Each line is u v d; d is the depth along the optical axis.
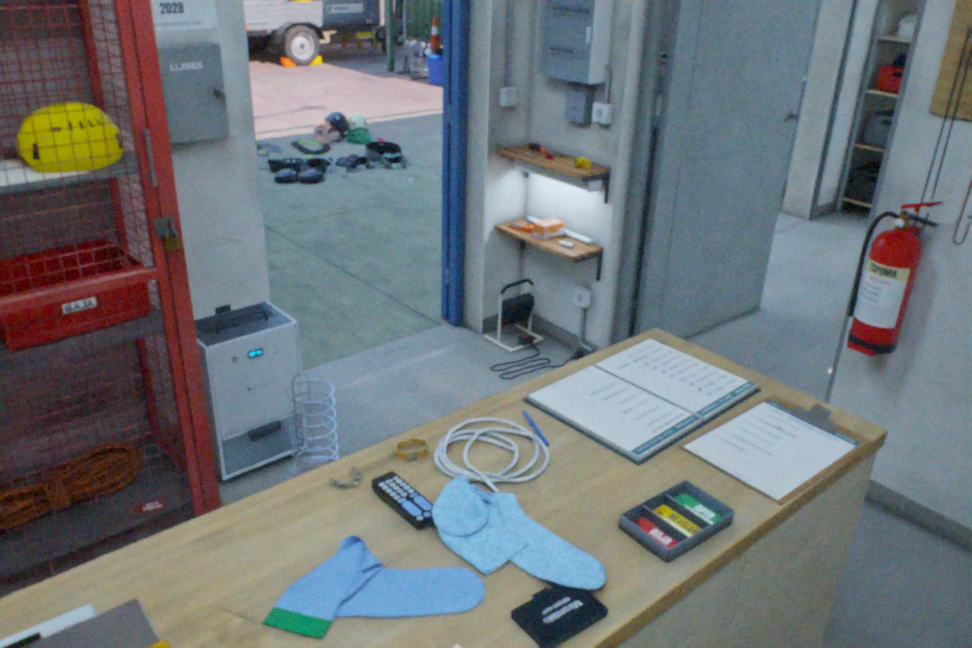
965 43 2.243
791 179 5.890
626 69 3.242
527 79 3.650
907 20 5.443
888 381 2.749
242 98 2.819
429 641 1.136
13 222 2.480
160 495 2.683
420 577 1.243
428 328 4.081
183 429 2.479
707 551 1.320
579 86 3.381
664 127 3.379
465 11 3.470
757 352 3.949
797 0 3.626
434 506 1.359
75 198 2.575
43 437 2.777
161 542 1.300
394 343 3.922
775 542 1.469
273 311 2.917
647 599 1.220
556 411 1.672
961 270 2.475
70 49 2.416
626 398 1.725
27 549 2.302
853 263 5.100
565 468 1.516
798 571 1.613
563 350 3.908
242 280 3.069
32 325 2.228
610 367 1.848
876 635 2.342
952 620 2.401
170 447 2.910
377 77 11.007
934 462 2.699
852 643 2.312
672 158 3.475
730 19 3.381
